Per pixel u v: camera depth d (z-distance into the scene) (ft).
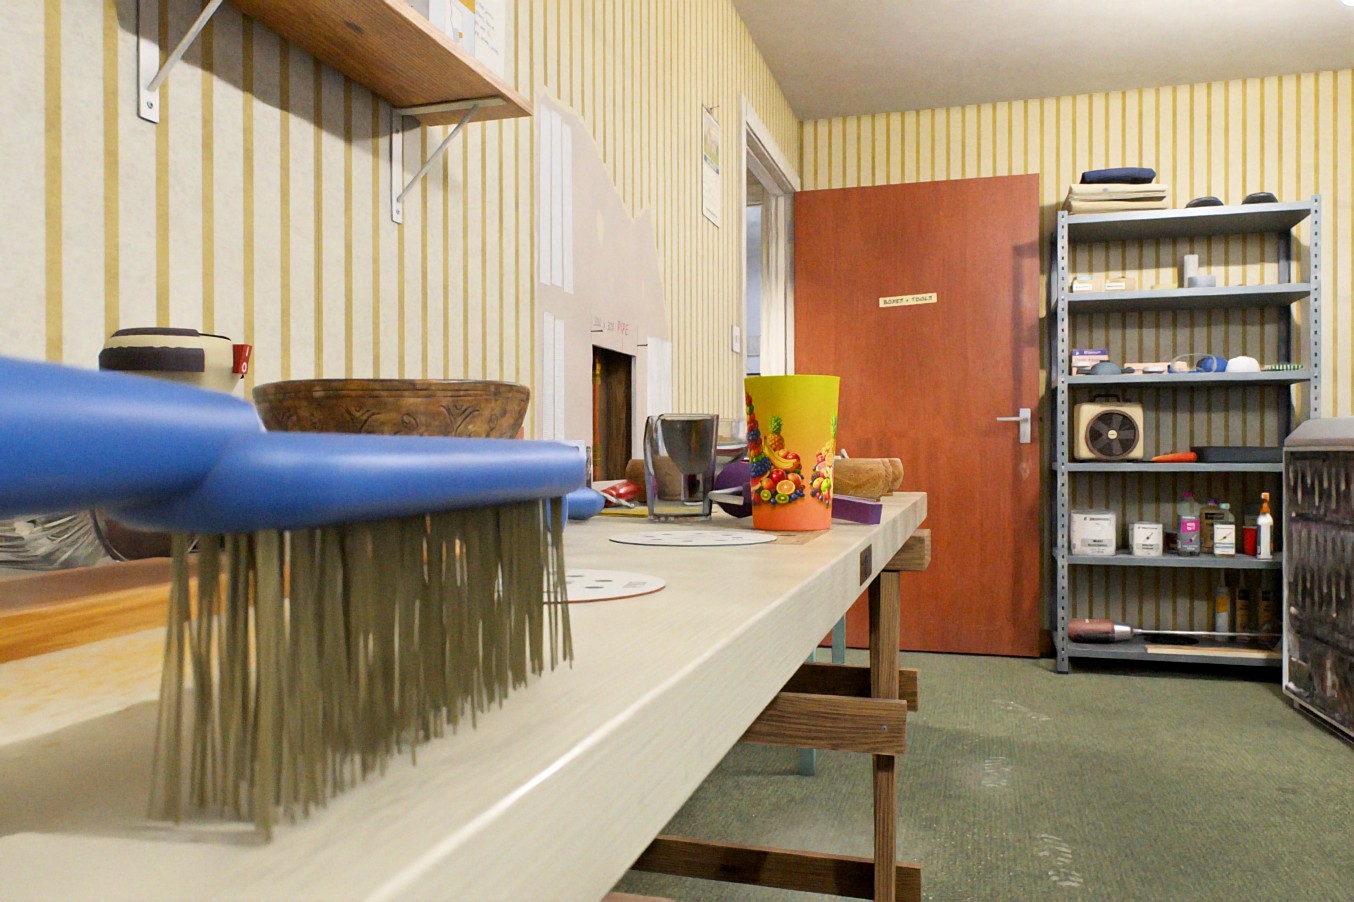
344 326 4.469
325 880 0.507
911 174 15.093
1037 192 14.105
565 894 0.709
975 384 14.351
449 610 0.760
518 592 0.884
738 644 1.214
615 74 7.784
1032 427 14.139
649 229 8.579
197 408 0.520
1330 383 13.568
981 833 7.675
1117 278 13.676
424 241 5.112
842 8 11.617
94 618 1.148
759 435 2.776
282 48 4.074
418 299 5.057
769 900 6.535
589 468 3.850
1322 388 13.595
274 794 0.565
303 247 4.199
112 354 2.209
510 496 0.838
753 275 26.362
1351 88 13.482
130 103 3.346
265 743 0.563
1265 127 13.770
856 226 14.809
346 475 0.586
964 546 14.404
